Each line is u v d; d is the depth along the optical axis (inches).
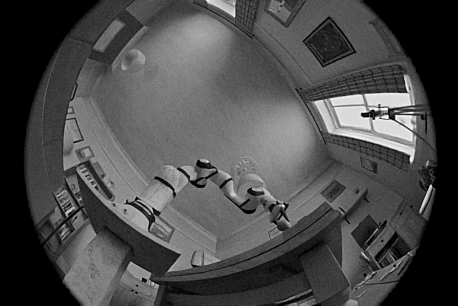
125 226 6.21
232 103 85.67
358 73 21.06
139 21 41.17
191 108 86.34
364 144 41.29
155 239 6.68
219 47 69.44
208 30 62.35
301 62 51.91
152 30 55.12
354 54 17.53
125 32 37.82
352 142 52.05
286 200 109.73
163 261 7.68
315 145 95.79
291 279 6.38
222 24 60.07
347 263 28.16
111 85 71.47
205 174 30.58
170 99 83.17
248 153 98.29
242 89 82.07
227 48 69.90
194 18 55.32
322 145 95.61
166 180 17.53
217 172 31.46
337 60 28.35
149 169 102.63
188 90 81.52
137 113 85.05
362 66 18.24
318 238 6.78
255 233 104.03
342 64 27.90
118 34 33.38
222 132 92.81
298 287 5.26
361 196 45.68
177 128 91.13
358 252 27.26
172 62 72.16
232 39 66.61
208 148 96.79
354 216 45.76
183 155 98.47
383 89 13.66
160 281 11.72
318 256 6.06
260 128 91.81
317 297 3.08
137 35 52.47
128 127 88.66
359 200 46.45
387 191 30.45
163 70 74.05
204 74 77.61
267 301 5.52
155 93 80.53
